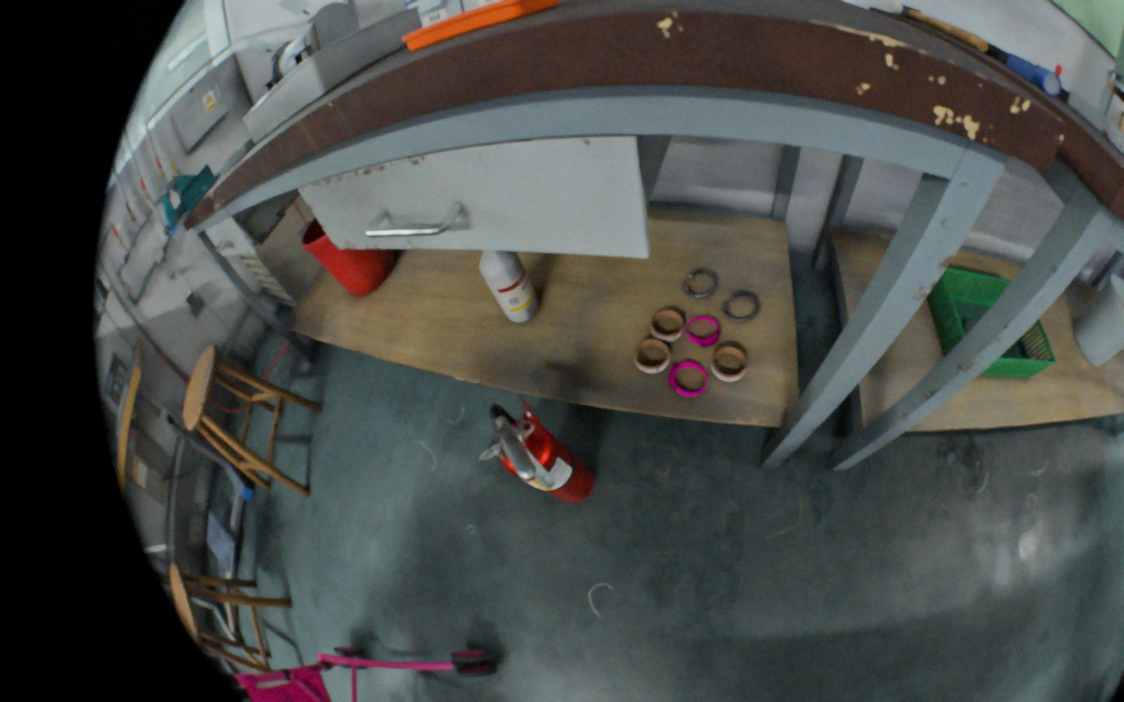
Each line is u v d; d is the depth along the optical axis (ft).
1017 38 1.428
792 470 2.611
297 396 2.462
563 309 2.779
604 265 3.053
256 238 1.237
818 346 3.289
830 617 1.864
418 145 0.705
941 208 0.671
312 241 2.431
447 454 2.662
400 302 2.878
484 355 2.529
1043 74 0.656
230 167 0.789
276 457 2.305
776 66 0.468
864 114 0.554
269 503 1.919
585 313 2.751
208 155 1.523
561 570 2.156
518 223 0.916
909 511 2.292
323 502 2.157
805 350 3.268
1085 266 2.941
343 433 2.661
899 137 0.570
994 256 3.214
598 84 0.529
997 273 2.992
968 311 2.673
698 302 2.794
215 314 2.284
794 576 2.102
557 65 0.501
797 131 0.615
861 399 2.264
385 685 1.136
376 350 2.547
